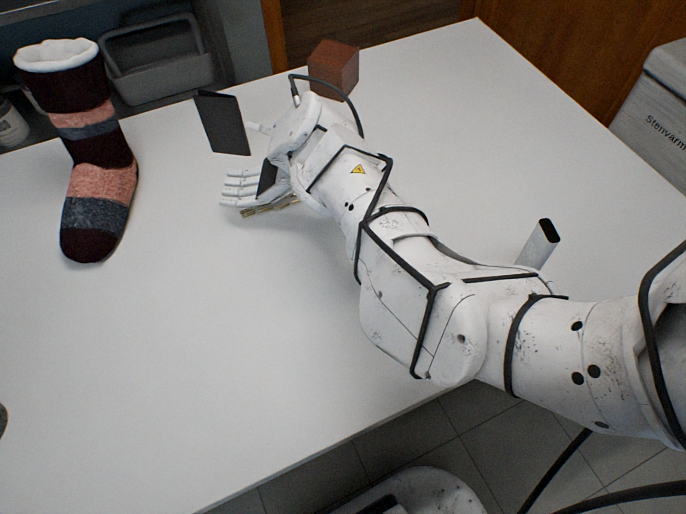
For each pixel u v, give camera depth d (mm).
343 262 759
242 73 1797
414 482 923
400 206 457
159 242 787
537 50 1799
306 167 548
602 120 1651
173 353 674
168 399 636
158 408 630
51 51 694
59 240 736
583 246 771
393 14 2604
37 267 762
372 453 1304
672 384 219
